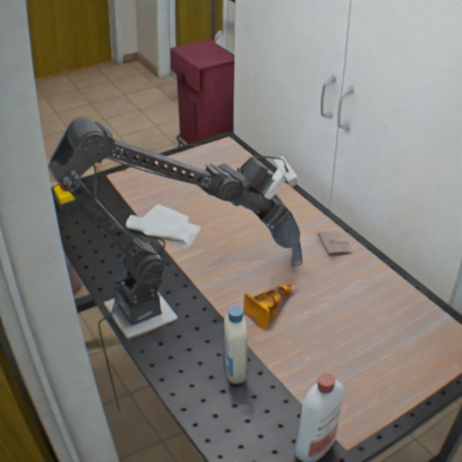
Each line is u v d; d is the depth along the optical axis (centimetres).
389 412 133.0
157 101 417.4
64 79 442.6
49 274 92.8
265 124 235.5
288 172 159.3
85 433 114.5
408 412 133.0
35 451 106.6
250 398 136.1
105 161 352.7
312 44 198.9
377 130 184.1
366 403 135.4
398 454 198.2
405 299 165.9
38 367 98.1
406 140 174.9
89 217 190.8
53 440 109.9
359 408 134.2
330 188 211.8
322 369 144.4
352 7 178.5
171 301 162.2
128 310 150.3
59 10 429.0
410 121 171.6
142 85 437.4
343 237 186.9
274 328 155.7
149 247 150.3
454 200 165.0
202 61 316.2
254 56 229.2
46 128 381.5
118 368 227.7
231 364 135.8
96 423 115.0
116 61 468.4
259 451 123.3
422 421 131.4
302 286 169.6
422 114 166.9
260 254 180.4
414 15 159.4
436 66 158.0
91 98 418.2
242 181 152.6
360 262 178.8
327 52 193.7
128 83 439.5
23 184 83.5
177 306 160.8
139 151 134.0
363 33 177.7
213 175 150.2
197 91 320.2
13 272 88.5
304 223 193.6
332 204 213.3
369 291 168.5
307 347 150.5
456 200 164.3
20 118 79.0
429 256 178.9
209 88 318.2
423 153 170.5
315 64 200.4
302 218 195.7
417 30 160.0
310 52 200.9
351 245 185.3
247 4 223.8
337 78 193.2
